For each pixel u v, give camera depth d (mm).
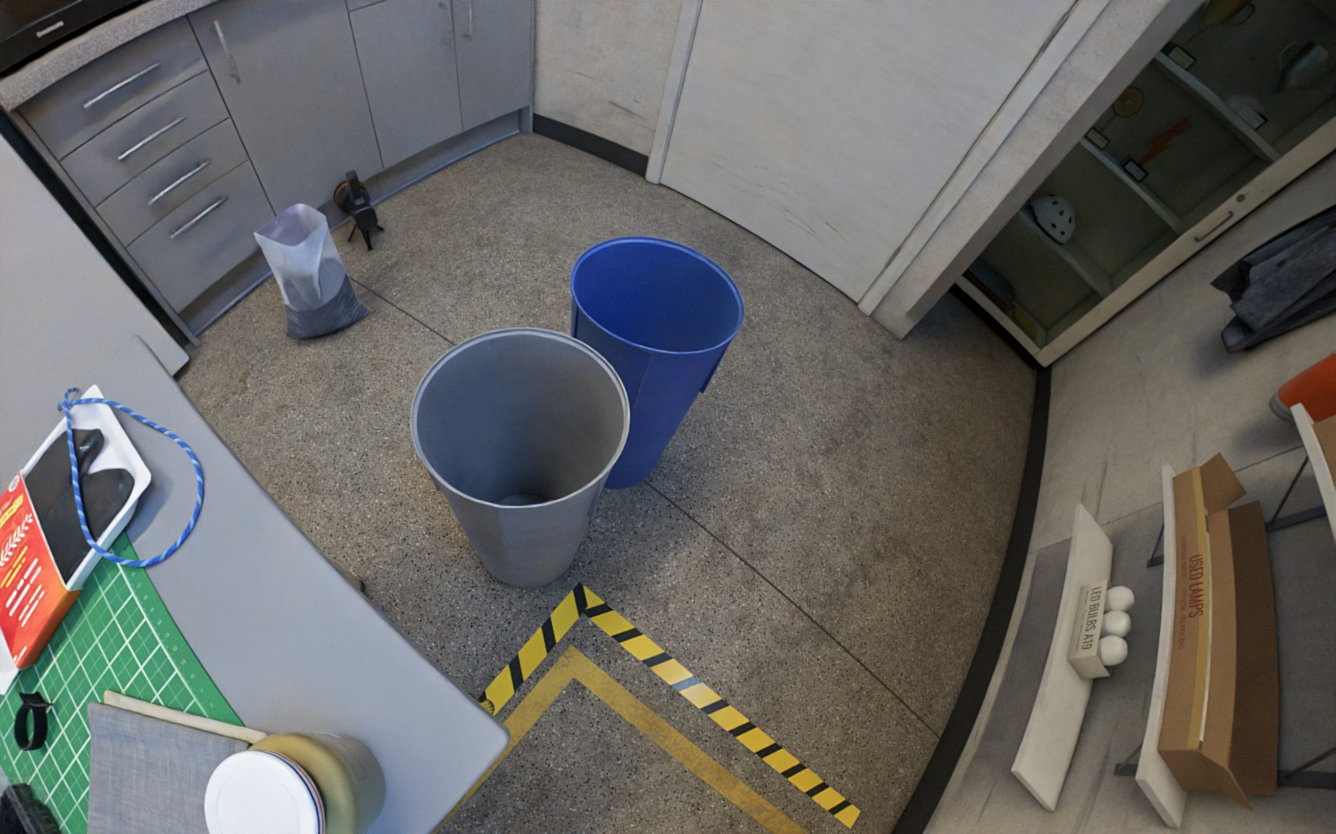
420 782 245
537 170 1505
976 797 745
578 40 1121
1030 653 844
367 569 1025
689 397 764
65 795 210
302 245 867
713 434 1178
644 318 865
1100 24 321
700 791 931
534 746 942
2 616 218
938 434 1257
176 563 269
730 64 952
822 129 969
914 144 824
